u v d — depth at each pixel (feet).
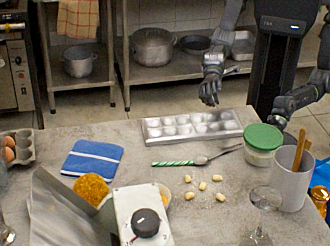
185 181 4.242
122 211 2.735
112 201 2.902
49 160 4.467
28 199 3.991
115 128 4.891
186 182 4.229
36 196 2.519
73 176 4.277
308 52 11.102
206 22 12.039
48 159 4.478
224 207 4.025
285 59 7.195
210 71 4.744
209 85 4.510
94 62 10.749
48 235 2.400
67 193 2.763
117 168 4.396
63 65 10.611
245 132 4.449
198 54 10.840
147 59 10.253
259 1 6.218
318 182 4.904
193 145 4.692
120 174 4.331
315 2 6.010
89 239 2.745
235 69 4.803
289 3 6.115
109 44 9.601
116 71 11.778
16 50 8.601
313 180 4.928
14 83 8.969
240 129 4.816
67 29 9.002
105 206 2.913
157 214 2.583
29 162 4.438
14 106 9.196
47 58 9.474
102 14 11.068
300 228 3.855
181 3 11.584
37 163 4.429
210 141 4.749
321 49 6.179
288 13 6.191
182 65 10.483
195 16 11.871
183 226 3.846
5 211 3.938
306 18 6.156
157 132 4.795
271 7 6.214
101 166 4.335
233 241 3.733
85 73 10.150
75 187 3.893
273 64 7.313
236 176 4.340
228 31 5.761
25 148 4.583
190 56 10.827
